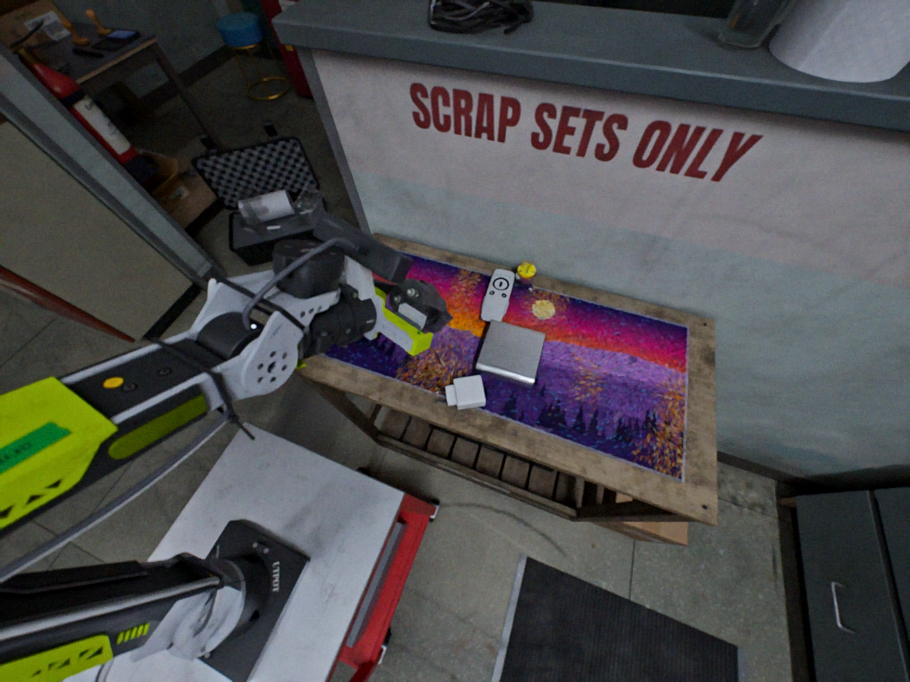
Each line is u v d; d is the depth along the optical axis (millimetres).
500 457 1197
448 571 1083
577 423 564
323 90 550
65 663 233
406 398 595
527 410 577
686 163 453
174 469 1266
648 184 493
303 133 2390
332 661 433
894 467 869
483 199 620
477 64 424
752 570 1062
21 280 1094
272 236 1694
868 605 812
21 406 194
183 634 335
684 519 539
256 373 277
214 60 2913
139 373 235
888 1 292
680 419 562
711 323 654
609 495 978
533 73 411
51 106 1009
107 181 1181
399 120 547
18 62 929
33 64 1008
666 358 618
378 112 549
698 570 1066
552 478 1158
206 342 277
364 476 544
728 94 365
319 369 628
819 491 1140
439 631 1010
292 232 1704
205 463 1273
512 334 615
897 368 609
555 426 562
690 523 1131
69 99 1064
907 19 296
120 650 272
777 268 531
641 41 398
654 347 630
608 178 506
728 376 798
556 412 574
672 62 370
